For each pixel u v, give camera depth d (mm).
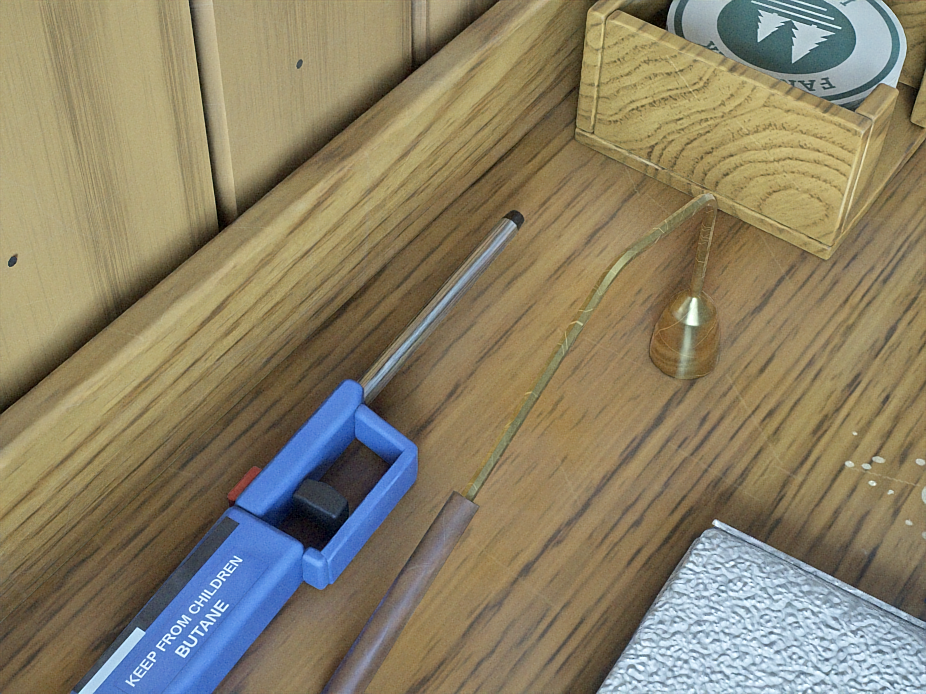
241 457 551
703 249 543
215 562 495
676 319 565
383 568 521
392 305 603
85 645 499
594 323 599
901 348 594
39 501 487
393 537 530
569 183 652
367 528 519
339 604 511
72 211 480
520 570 522
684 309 563
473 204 642
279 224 533
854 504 544
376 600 513
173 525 531
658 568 524
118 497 525
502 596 515
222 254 521
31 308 485
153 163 503
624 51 619
